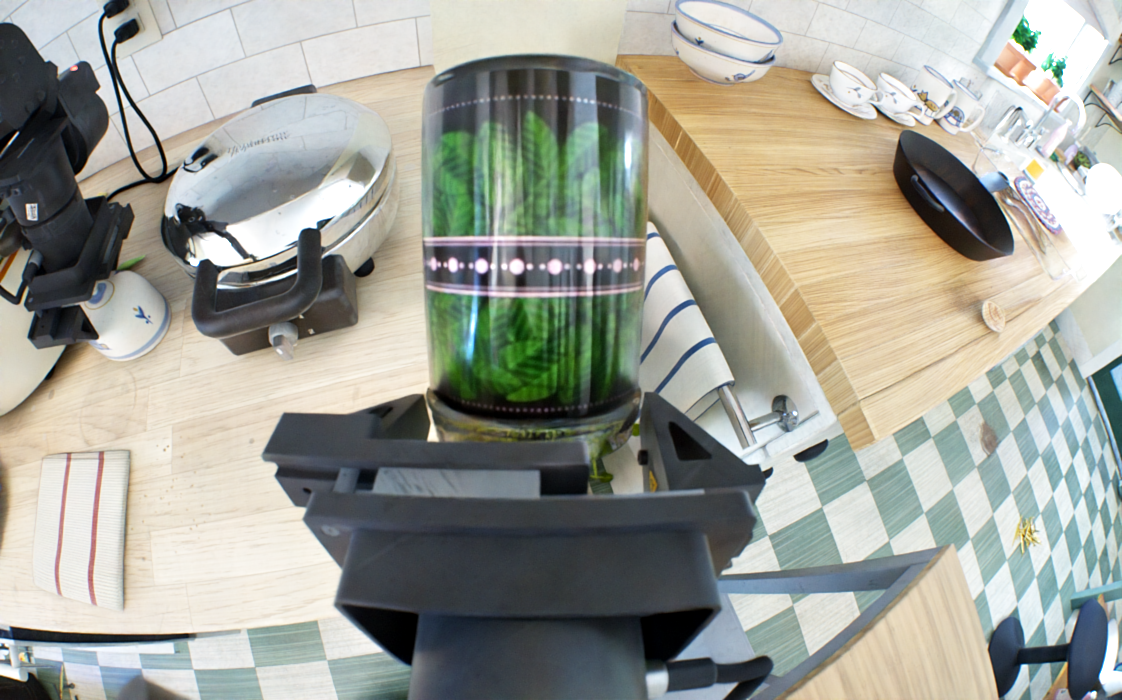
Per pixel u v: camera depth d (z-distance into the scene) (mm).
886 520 1180
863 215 466
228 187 255
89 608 197
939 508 1202
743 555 1123
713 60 456
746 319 489
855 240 441
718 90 565
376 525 91
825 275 406
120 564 218
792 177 480
